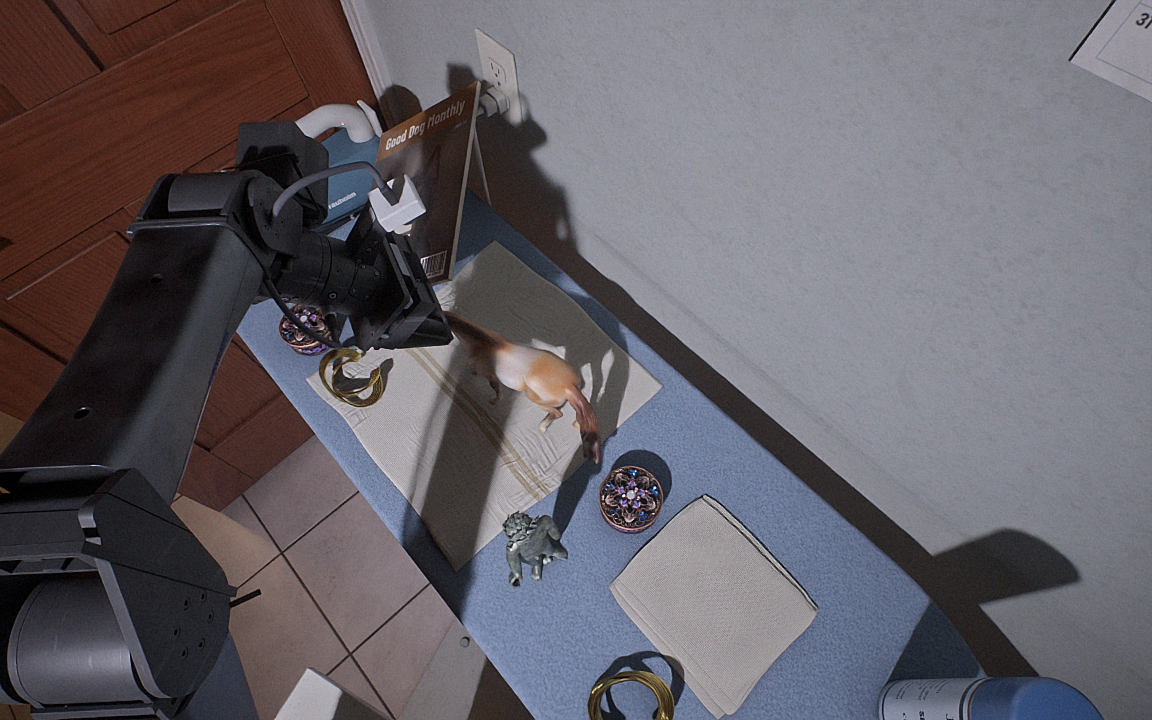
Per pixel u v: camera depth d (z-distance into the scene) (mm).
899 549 765
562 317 811
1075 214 365
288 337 769
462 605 646
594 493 700
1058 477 501
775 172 525
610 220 793
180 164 968
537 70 702
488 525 684
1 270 876
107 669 277
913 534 719
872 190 462
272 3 921
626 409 747
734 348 760
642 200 707
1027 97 346
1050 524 541
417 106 1050
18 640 278
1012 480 542
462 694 1370
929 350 520
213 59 909
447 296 830
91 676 277
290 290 484
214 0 873
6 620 283
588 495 699
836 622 631
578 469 713
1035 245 395
